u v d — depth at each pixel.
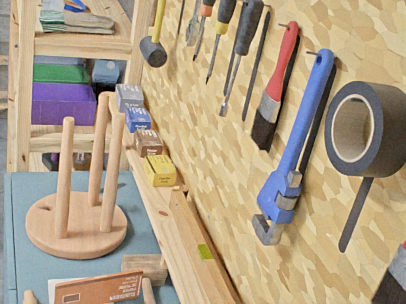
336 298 0.801
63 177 1.495
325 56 0.782
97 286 1.420
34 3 1.684
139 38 1.848
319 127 0.845
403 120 0.638
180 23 1.465
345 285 0.780
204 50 1.301
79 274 1.543
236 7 1.131
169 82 1.556
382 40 0.706
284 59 0.904
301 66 0.894
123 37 1.896
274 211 0.884
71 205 1.744
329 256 0.818
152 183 1.401
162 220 1.294
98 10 2.103
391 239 0.690
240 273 1.112
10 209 1.728
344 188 0.784
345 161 0.685
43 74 2.240
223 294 1.046
